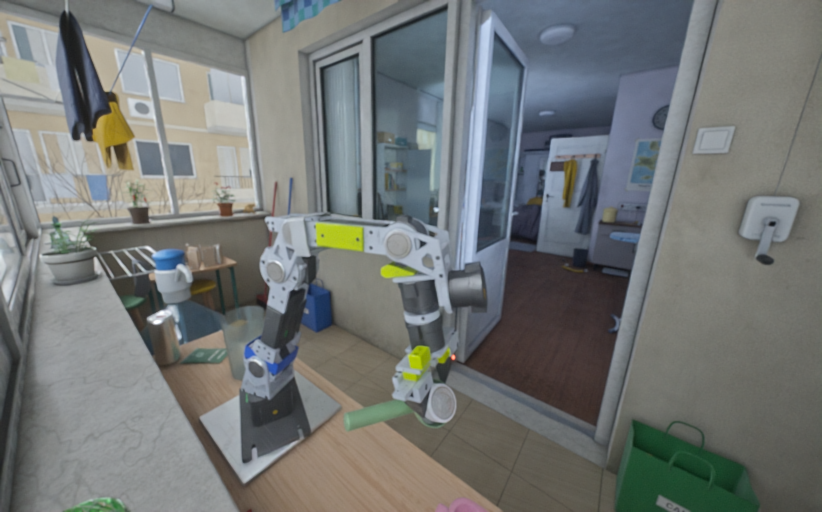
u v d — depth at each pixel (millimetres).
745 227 881
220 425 599
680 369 1085
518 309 2936
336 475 512
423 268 397
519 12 2459
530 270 4203
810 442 912
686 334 1055
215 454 547
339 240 433
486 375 1943
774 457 969
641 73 3729
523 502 1182
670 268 1050
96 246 2077
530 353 2196
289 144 2507
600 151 4408
